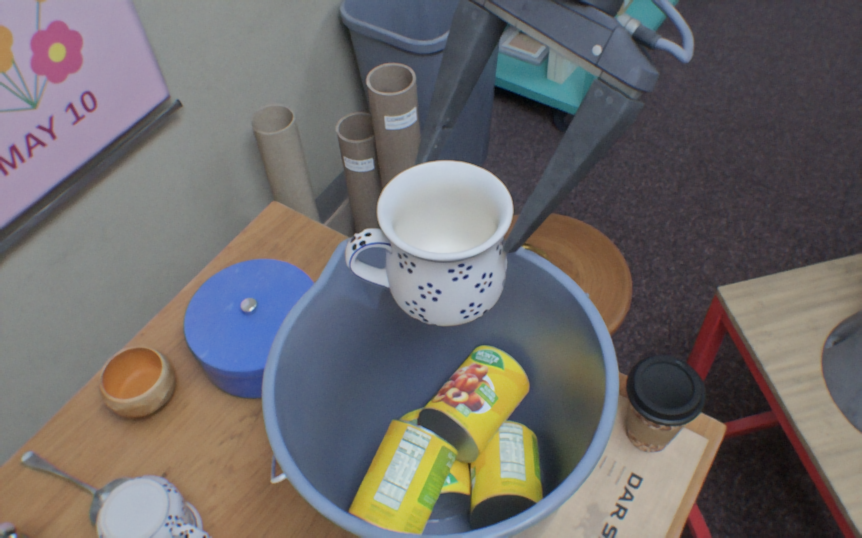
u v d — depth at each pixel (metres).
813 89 2.418
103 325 1.560
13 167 1.195
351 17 1.705
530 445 0.823
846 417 1.006
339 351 0.779
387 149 1.385
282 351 0.684
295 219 1.139
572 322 0.714
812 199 2.133
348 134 1.512
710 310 1.184
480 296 0.518
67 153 1.270
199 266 1.748
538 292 0.743
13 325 1.366
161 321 1.032
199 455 0.912
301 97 1.817
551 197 0.474
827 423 1.006
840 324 1.077
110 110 1.309
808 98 2.392
